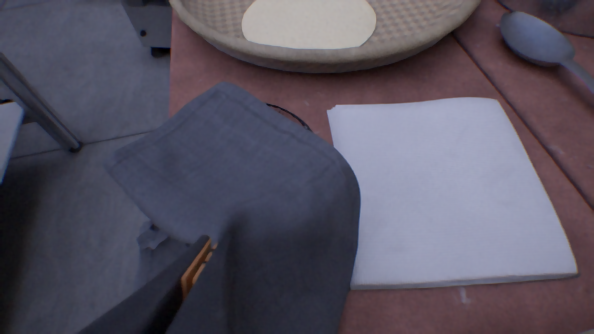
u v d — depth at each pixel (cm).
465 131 24.6
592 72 29.6
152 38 137.3
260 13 36.6
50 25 168.6
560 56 29.7
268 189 14.6
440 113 25.9
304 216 14.0
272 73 31.4
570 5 31.0
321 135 26.7
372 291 19.6
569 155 24.5
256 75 31.3
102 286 89.2
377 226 20.9
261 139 17.5
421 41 27.1
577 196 22.5
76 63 148.1
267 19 35.8
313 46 32.7
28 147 119.9
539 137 26.1
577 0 30.4
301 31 34.2
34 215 103.0
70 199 105.9
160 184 15.2
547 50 30.9
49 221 101.6
